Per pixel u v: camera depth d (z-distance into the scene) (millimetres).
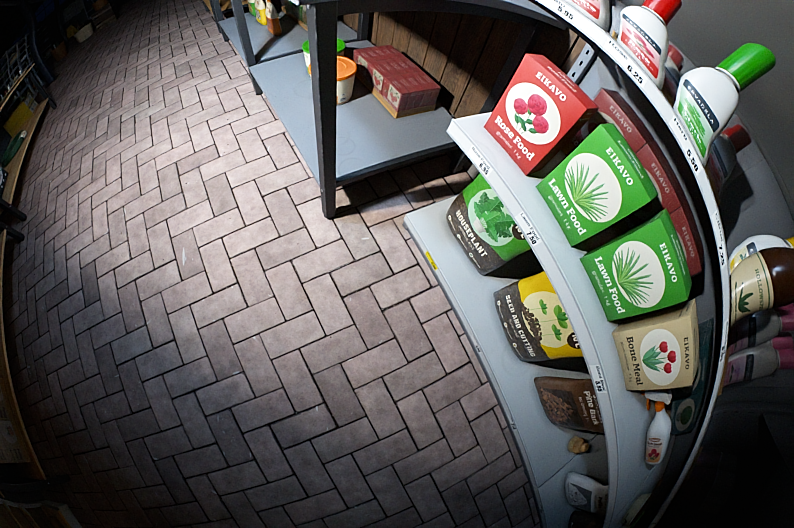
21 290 990
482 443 841
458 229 834
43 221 1095
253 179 1113
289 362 926
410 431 863
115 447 821
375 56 899
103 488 759
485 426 858
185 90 1299
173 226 1060
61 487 717
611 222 306
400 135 929
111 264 1019
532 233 435
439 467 828
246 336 948
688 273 188
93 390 881
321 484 816
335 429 871
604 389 354
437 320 960
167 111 1253
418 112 956
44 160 1237
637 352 308
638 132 257
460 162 1029
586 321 377
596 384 374
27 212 1123
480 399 885
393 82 850
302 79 1020
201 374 912
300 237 1040
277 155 1142
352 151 907
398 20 891
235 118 1212
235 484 810
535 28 380
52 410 840
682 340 192
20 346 910
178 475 809
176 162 1152
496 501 772
